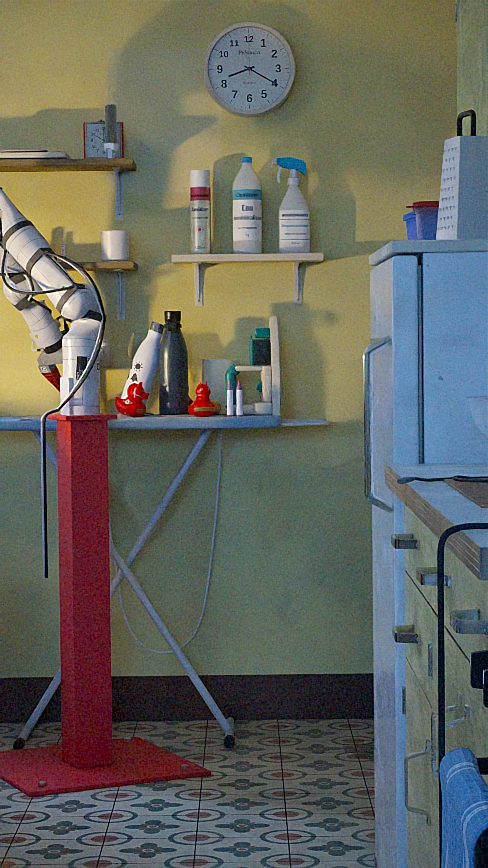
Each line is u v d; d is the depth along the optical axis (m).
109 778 4.735
